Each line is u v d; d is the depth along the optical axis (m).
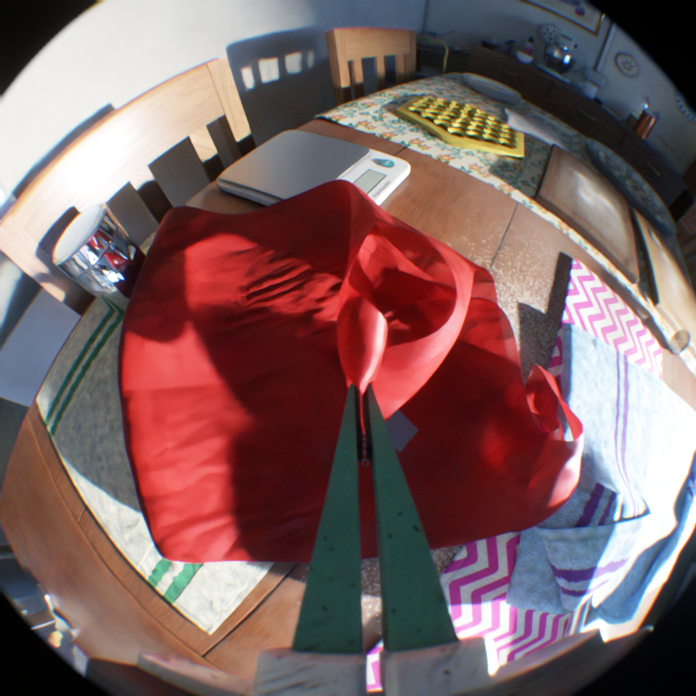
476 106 0.437
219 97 0.259
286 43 0.655
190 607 0.128
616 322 0.218
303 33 0.654
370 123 0.359
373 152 0.299
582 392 0.182
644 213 0.317
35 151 0.265
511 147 0.344
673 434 0.160
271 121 0.954
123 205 0.666
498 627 0.116
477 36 0.895
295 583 0.147
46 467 0.163
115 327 0.220
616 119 0.596
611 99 0.641
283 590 0.144
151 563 0.140
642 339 0.209
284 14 0.515
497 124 0.378
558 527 0.123
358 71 0.468
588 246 0.267
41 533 0.129
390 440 0.078
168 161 0.711
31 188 0.124
